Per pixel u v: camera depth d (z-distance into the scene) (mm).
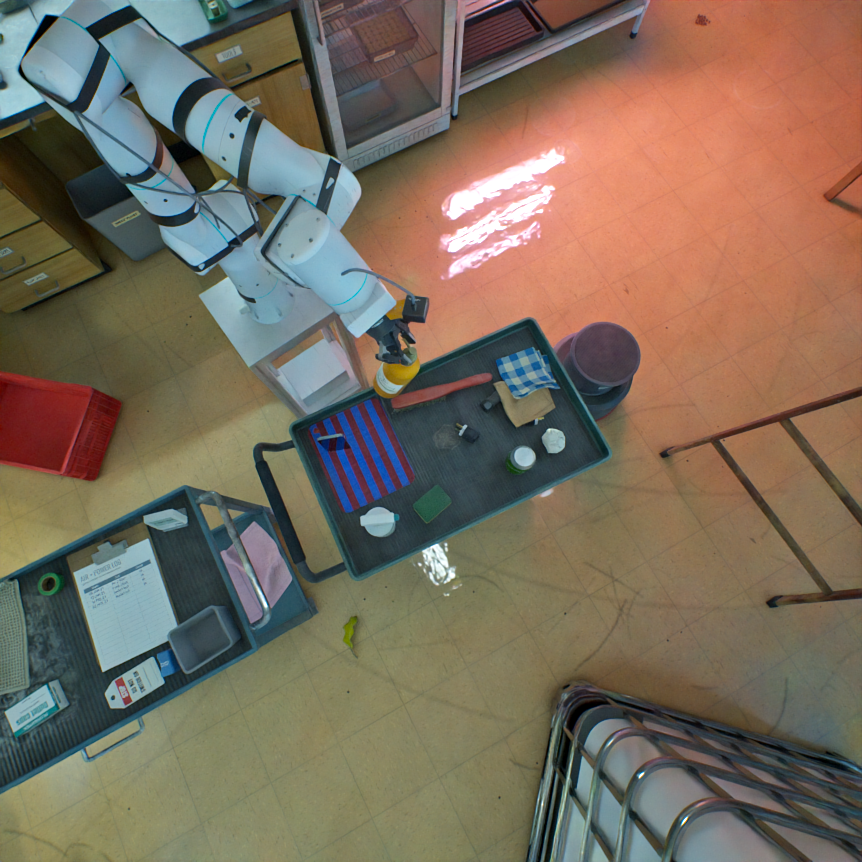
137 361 2304
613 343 1907
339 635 2010
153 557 1289
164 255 2435
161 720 1943
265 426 2222
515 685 1959
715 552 2070
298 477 2166
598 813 1398
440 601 2037
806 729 1910
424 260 2412
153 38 705
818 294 2344
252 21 1633
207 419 2233
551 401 1356
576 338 1916
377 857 1826
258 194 2325
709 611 2015
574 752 1606
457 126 2597
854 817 1195
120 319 2356
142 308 2368
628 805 1205
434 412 1390
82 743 1172
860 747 1893
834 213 2447
